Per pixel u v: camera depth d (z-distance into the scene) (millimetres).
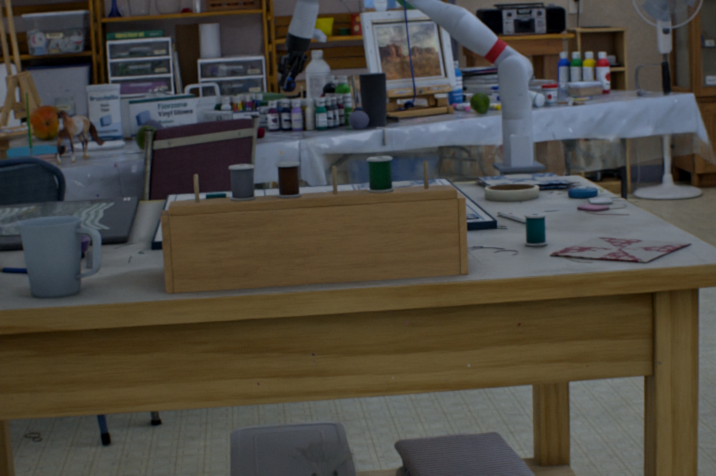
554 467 2615
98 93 4468
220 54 7778
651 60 8131
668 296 1801
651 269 1752
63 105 7542
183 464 3573
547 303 1798
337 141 4407
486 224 2093
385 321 1783
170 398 1774
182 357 1767
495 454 2460
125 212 2356
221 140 4007
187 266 1739
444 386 1804
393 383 1797
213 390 1777
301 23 4248
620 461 3430
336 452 2044
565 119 4999
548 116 4950
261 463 2360
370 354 1788
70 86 7523
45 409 1762
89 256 1935
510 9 7546
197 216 1730
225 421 3931
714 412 3774
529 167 4240
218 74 7710
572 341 1809
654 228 2035
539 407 2608
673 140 8169
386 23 4861
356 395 1795
